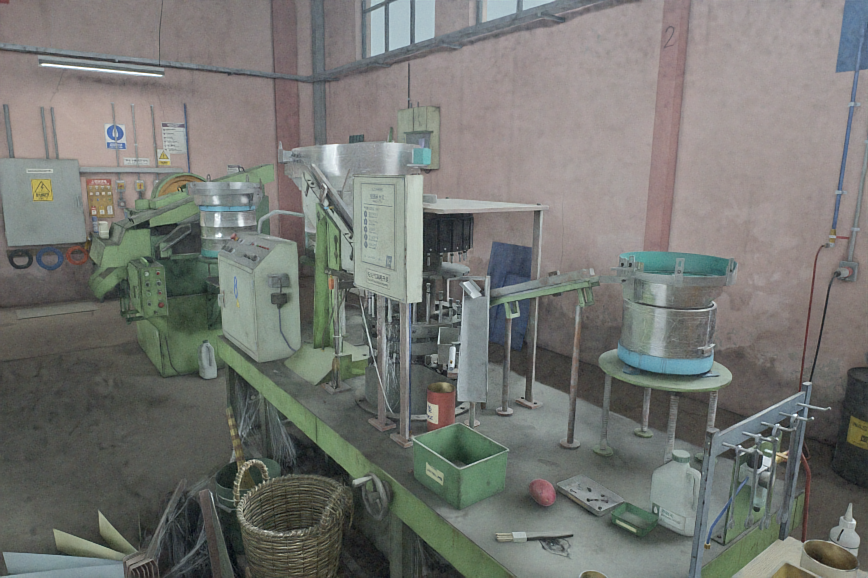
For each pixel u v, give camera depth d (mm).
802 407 1223
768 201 3681
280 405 2527
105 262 4193
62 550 2449
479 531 1513
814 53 3377
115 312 6591
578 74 4781
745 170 3776
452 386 2097
